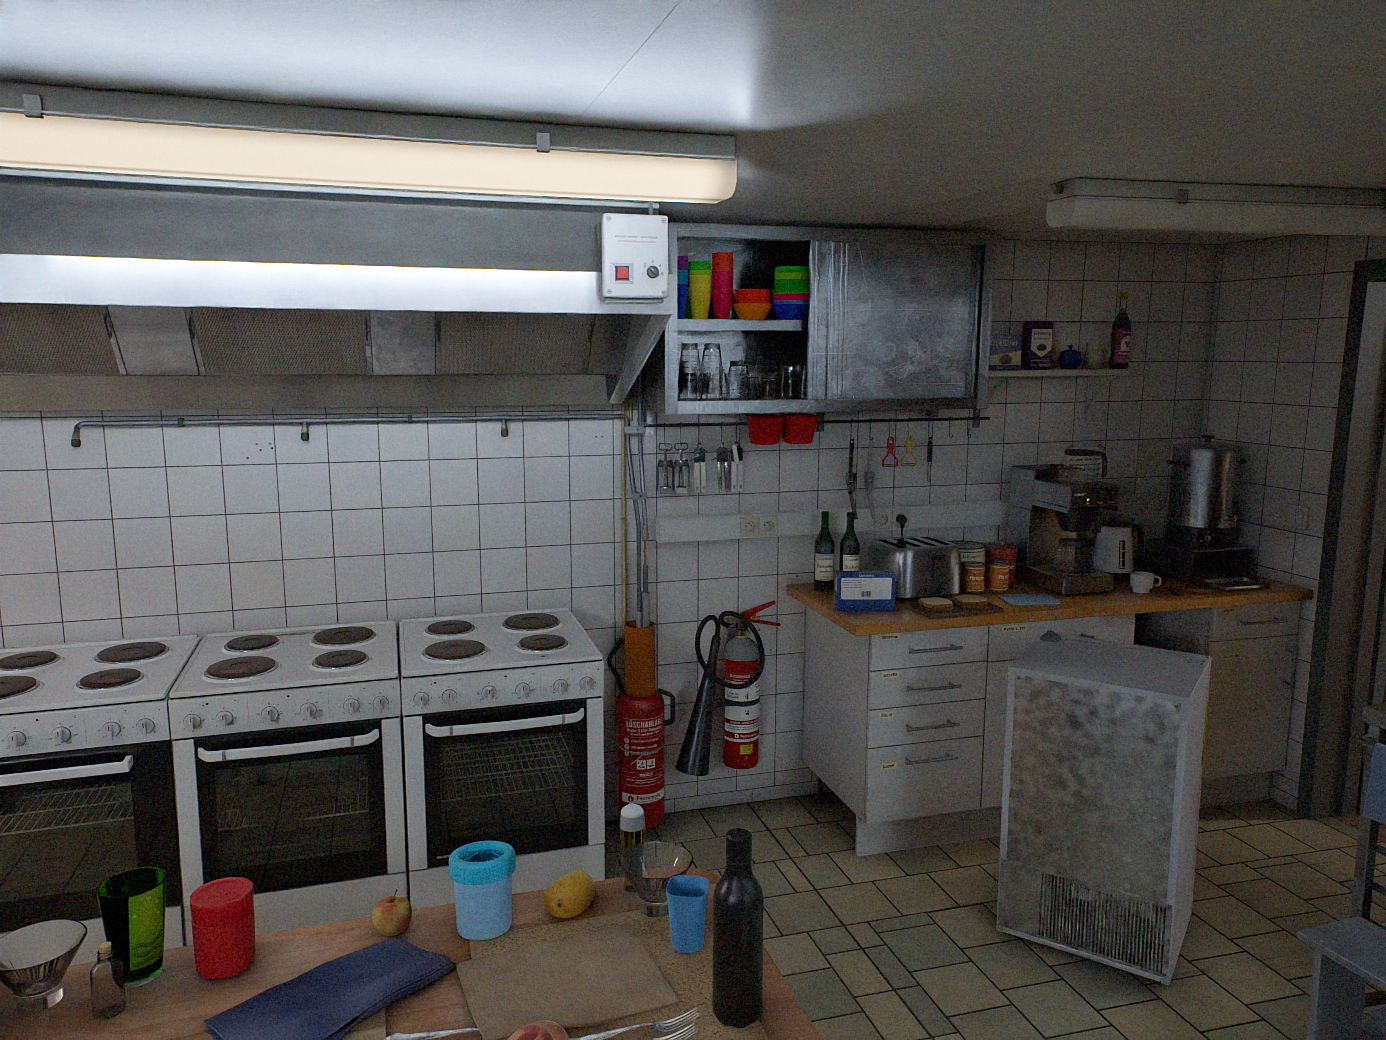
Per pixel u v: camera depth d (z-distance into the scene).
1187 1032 2.766
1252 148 2.206
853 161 2.314
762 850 3.706
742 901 1.392
